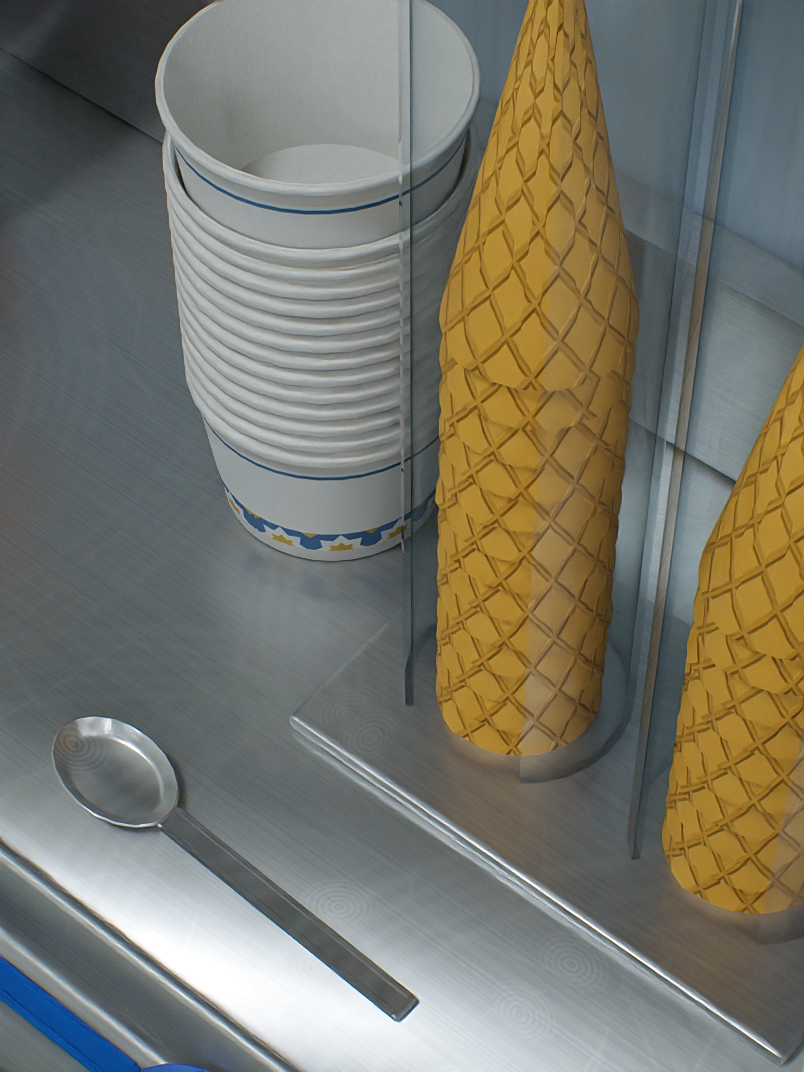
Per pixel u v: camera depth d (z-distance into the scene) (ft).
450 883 2.226
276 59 2.247
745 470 1.846
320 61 2.258
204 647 2.391
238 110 2.259
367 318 2.163
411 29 1.742
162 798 2.274
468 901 2.214
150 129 2.830
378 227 2.094
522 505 2.016
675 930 2.173
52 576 2.446
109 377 2.613
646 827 2.240
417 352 2.229
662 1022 2.139
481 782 2.270
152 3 2.669
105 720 2.306
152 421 2.574
